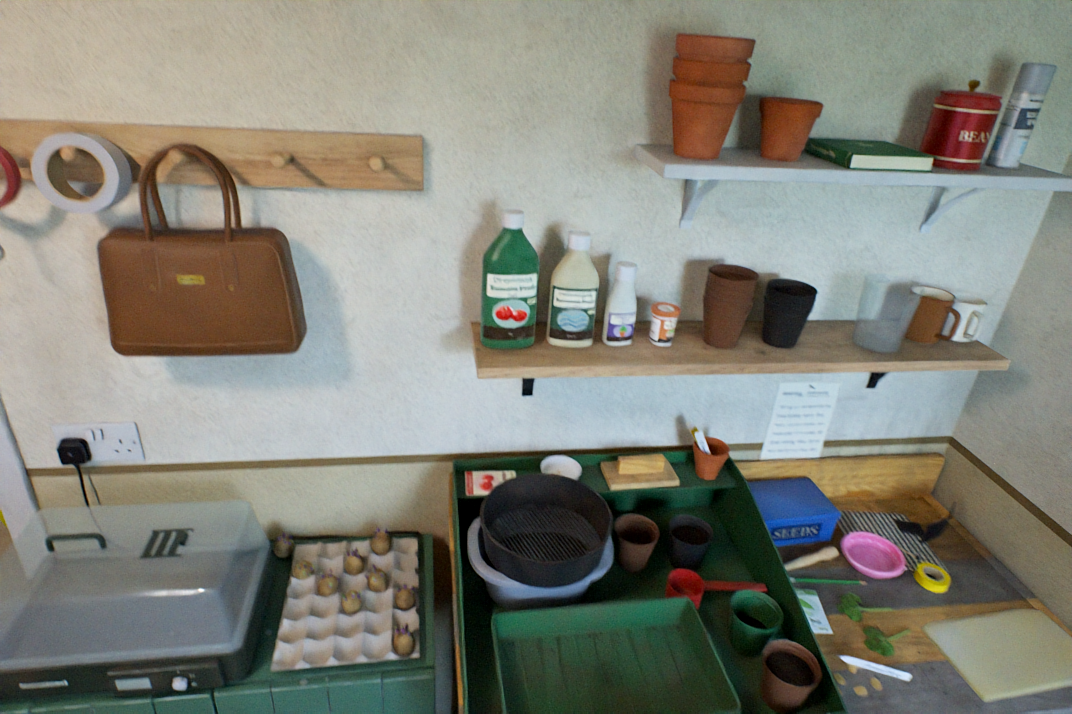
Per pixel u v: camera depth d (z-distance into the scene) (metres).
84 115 1.029
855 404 1.523
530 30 1.066
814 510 1.442
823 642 1.231
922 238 1.348
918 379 1.516
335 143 1.084
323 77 1.053
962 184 1.116
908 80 1.193
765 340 1.277
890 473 1.599
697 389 1.439
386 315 1.255
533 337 1.199
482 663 1.142
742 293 1.182
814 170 1.066
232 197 1.072
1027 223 1.367
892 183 1.096
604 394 1.409
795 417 1.510
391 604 1.279
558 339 1.200
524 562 1.120
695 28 1.101
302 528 1.456
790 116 1.061
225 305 1.067
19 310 1.151
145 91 1.026
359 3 1.014
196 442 1.320
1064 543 1.328
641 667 1.150
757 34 1.119
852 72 1.172
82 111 1.026
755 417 1.498
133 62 1.006
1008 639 1.260
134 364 1.227
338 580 1.298
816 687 1.138
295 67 1.041
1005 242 1.381
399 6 1.024
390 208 1.164
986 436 1.511
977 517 1.538
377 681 1.163
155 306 1.054
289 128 1.081
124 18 0.979
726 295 1.185
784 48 1.136
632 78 1.123
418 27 1.041
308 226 1.157
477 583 1.299
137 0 0.971
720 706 1.090
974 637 1.259
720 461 1.387
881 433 1.576
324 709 1.176
